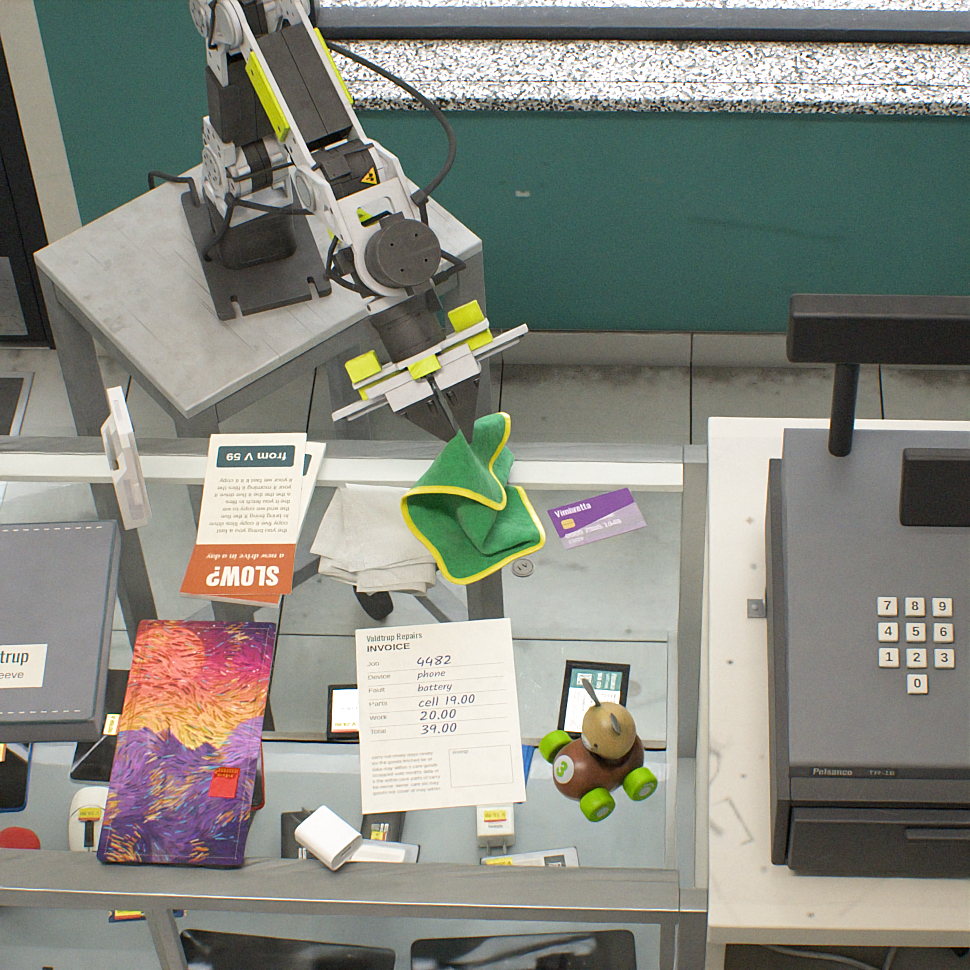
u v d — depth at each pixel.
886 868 2.073
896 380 3.787
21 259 3.778
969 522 2.112
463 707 2.233
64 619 2.281
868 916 2.065
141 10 3.365
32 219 3.700
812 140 3.471
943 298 2.046
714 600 2.304
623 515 2.380
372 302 2.268
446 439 2.309
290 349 2.571
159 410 3.816
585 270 3.695
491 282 3.727
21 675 2.239
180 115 3.508
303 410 3.801
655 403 3.777
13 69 3.460
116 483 2.342
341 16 3.505
